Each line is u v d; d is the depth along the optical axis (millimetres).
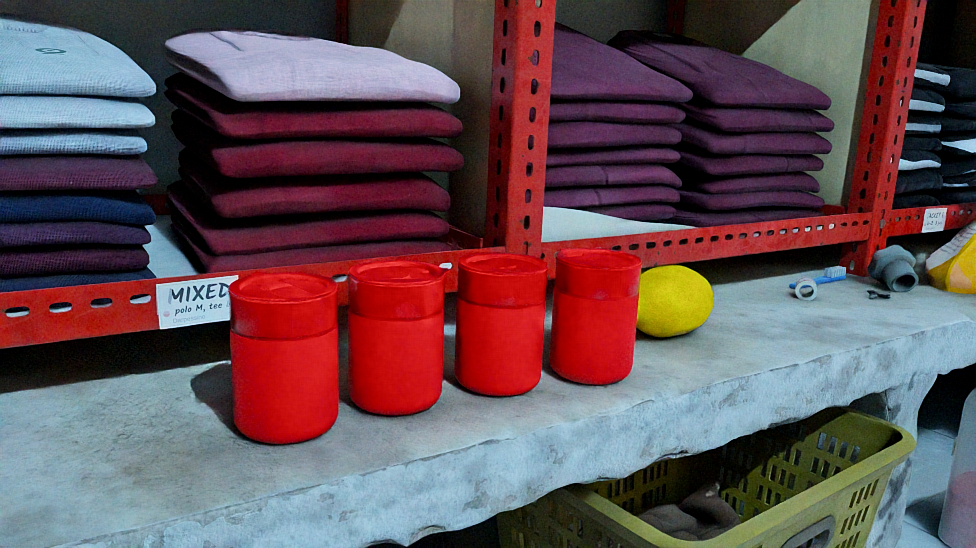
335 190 694
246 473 482
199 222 713
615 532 635
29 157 573
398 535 518
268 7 1000
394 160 701
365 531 503
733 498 1050
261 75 624
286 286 530
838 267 1058
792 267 1123
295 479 478
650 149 908
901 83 1022
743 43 1218
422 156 716
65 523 421
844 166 1095
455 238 810
